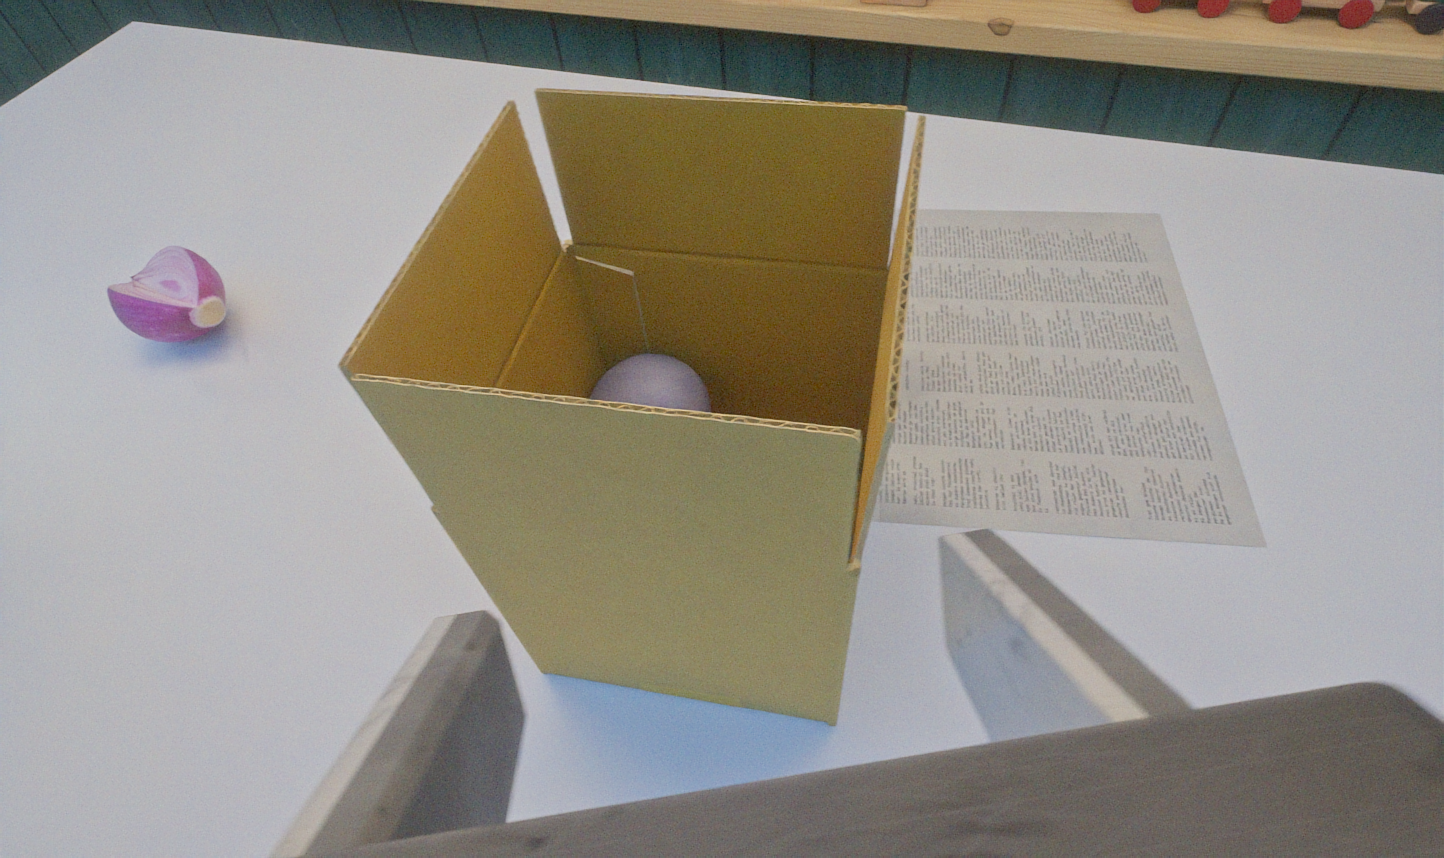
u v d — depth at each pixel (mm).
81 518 515
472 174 302
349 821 72
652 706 418
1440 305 551
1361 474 474
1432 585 430
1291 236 602
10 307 648
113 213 719
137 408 571
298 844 70
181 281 577
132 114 824
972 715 404
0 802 409
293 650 450
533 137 750
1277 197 630
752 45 868
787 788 52
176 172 753
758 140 329
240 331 613
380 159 744
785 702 391
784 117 319
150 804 404
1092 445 498
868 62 844
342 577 476
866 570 457
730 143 333
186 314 565
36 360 608
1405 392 508
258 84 845
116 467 539
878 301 382
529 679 431
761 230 364
